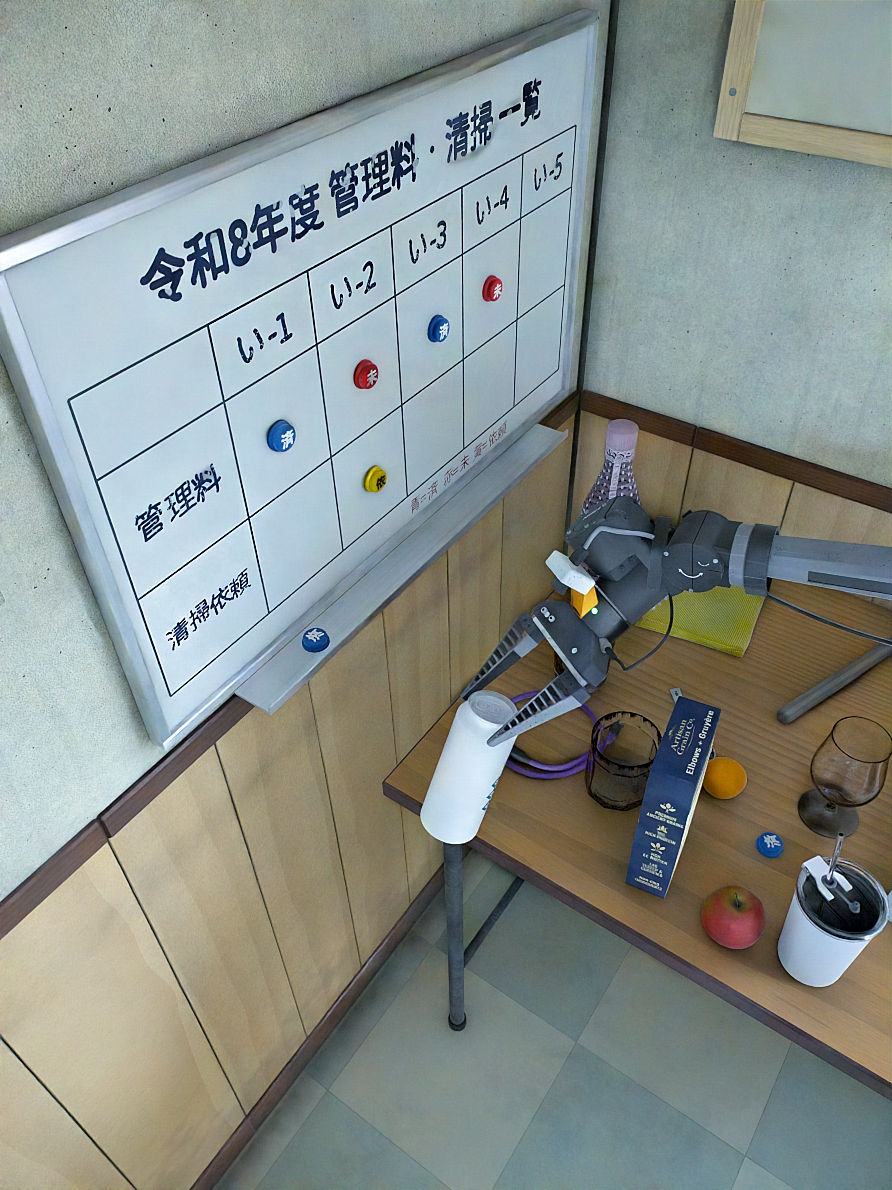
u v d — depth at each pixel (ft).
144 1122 3.838
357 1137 4.833
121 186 2.075
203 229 2.243
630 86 3.650
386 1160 4.752
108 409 2.215
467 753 3.007
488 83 2.963
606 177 3.926
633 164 3.825
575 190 3.717
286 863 3.996
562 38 3.216
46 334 2.000
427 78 2.695
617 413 4.573
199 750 3.114
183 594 2.697
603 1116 4.883
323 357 2.808
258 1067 4.597
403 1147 4.794
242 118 2.280
